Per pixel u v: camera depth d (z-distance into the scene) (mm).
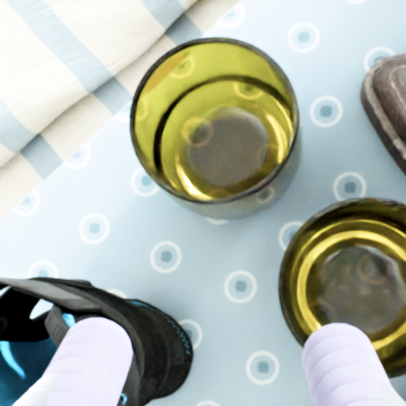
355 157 397
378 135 395
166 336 369
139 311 354
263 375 389
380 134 390
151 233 408
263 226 399
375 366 126
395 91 367
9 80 798
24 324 341
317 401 123
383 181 393
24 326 342
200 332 397
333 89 403
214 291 399
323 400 121
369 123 398
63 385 117
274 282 395
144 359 314
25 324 342
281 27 412
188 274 402
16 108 790
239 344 393
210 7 848
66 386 117
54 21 800
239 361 392
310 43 408
